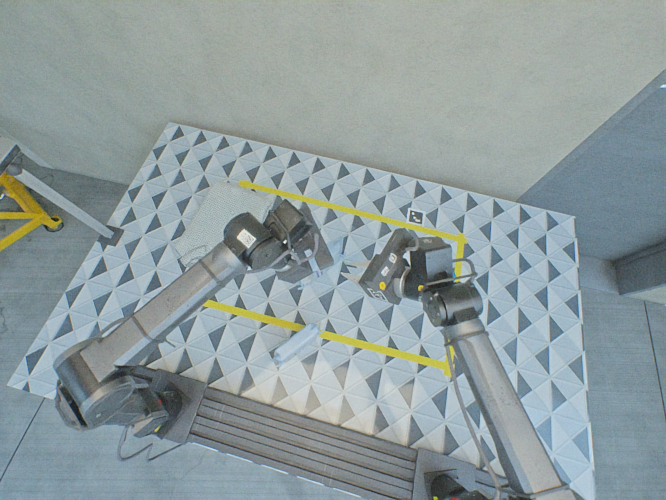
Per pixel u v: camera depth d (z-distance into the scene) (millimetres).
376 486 693
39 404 1408
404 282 555
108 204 1817
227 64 924
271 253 468
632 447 1394
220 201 993
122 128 1349
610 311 1633
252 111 1077
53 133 1525
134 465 1326
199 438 721
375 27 733
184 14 815
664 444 1401
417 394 804
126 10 844
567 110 807
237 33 828
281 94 980
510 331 872
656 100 919
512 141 934
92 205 1812
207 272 426
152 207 1002
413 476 701
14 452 1337
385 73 833
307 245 566
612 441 1401
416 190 1049
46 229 1683
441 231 991
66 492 1287
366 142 1086
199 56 922
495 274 938
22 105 1370
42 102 1315
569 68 716
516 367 835
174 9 809
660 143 1038
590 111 795
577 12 621
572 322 886
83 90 1183
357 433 733
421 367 830
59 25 941
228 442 725
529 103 813
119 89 1131
